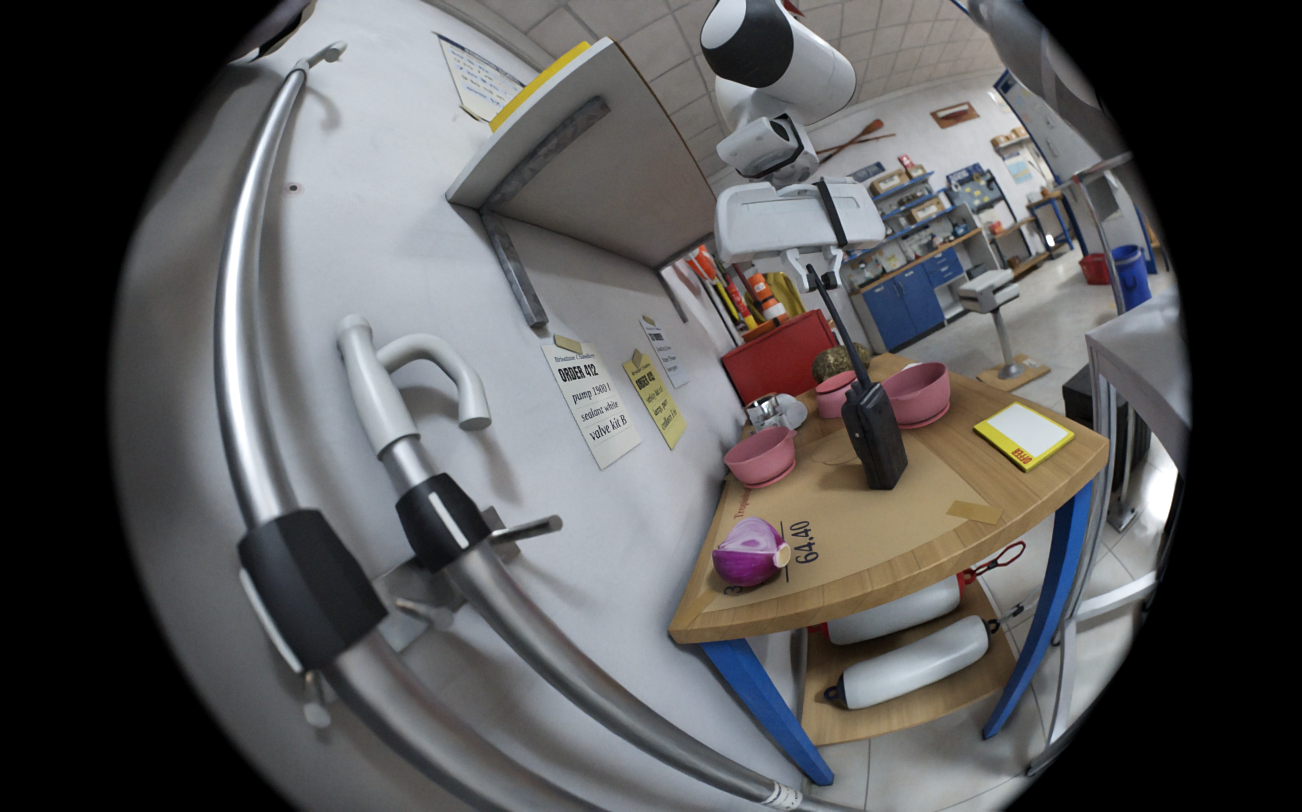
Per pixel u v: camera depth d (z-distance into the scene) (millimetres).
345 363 136
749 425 864
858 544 240
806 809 107
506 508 217
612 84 229
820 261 3735
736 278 2878
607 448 353
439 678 112
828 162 3286
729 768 124
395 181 218
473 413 174
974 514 165
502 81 593
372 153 193
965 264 2828
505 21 845
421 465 140
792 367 967
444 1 487
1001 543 132
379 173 200
